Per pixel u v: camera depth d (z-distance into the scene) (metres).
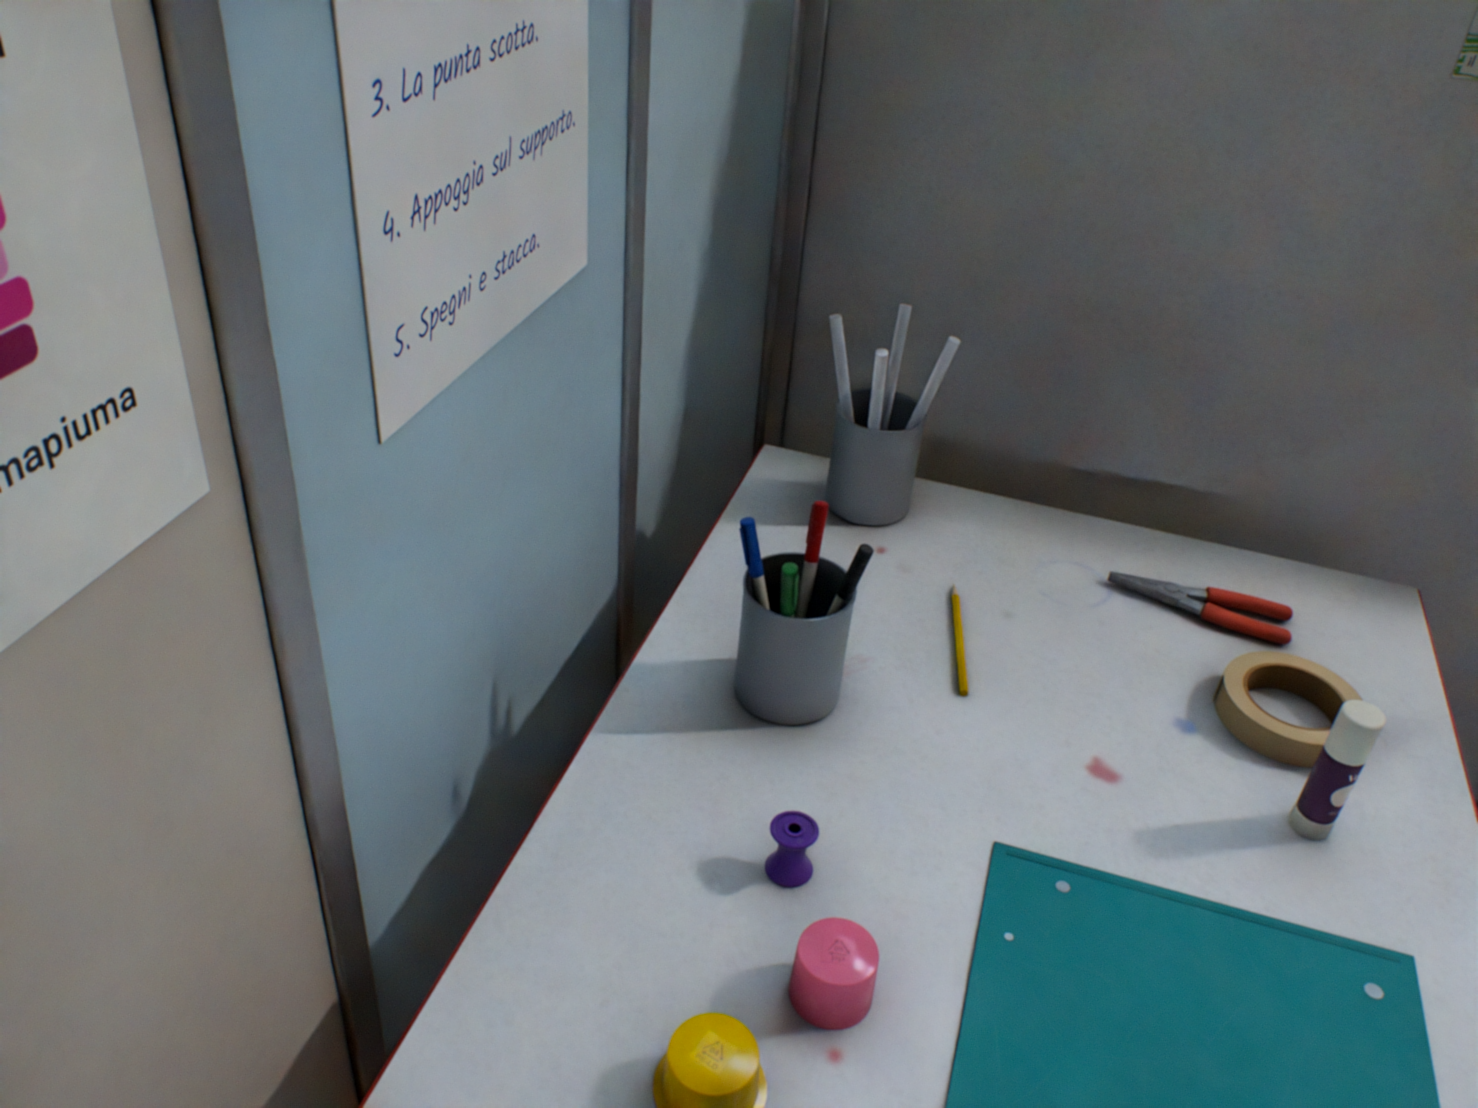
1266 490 1.568
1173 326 1.490
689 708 0.954
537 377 0.902
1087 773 0.928
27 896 0.509
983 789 0.906
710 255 1.261
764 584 0.928
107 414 0.487
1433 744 0.985
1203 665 1.046
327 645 0.699
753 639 0.915
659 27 0.974
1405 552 1.557
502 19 0.722
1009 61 1.384
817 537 0.933
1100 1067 0.723
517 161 0.784
